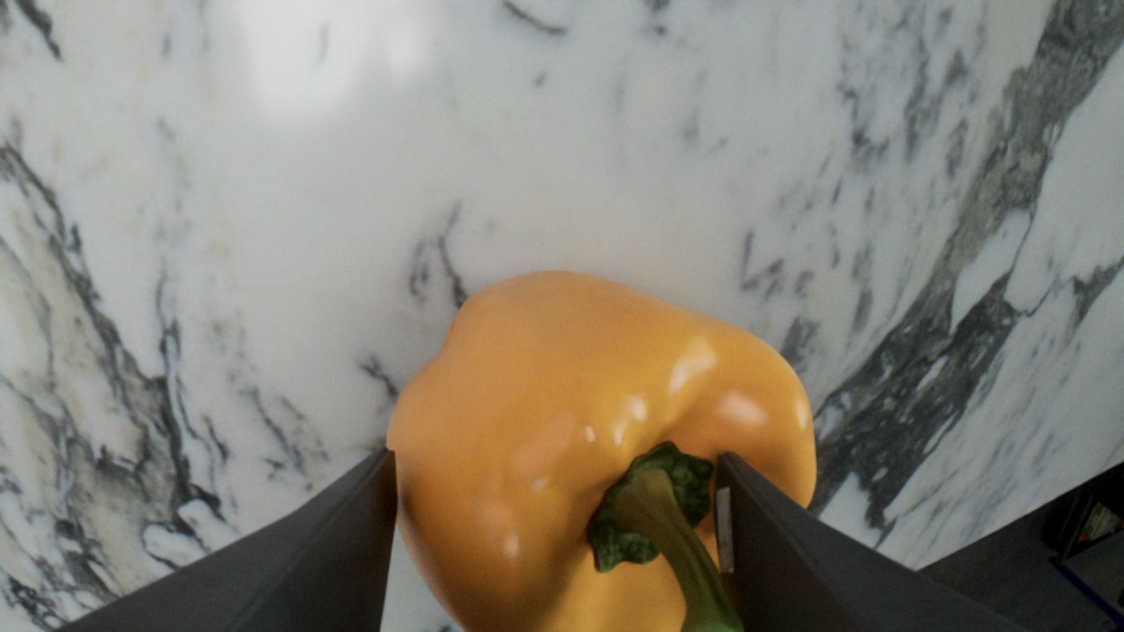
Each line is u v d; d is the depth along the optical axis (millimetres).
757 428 107
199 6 111
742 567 86
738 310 167
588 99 136
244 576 60
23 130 112
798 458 111
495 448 96
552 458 91
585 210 147
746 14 133
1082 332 206
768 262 163
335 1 117
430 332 153
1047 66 152
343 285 144
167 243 131
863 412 194
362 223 139
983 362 198
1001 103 155
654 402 98
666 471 111
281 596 60
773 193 154
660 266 157
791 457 111
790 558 70
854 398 190
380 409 160
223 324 142
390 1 119
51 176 118
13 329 130
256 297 141
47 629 175
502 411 99
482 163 138
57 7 103
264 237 135
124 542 164
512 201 143
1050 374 212
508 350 106
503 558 87
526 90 133
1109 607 1367
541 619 91
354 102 127
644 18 130
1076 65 154
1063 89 156
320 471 165
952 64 147
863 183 158
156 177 124
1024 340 199
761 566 79
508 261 149
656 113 140
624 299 115
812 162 152
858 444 200
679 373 102
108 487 155
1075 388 221
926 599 54
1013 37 146
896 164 157
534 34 128
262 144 127
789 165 152
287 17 117
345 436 162
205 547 170
